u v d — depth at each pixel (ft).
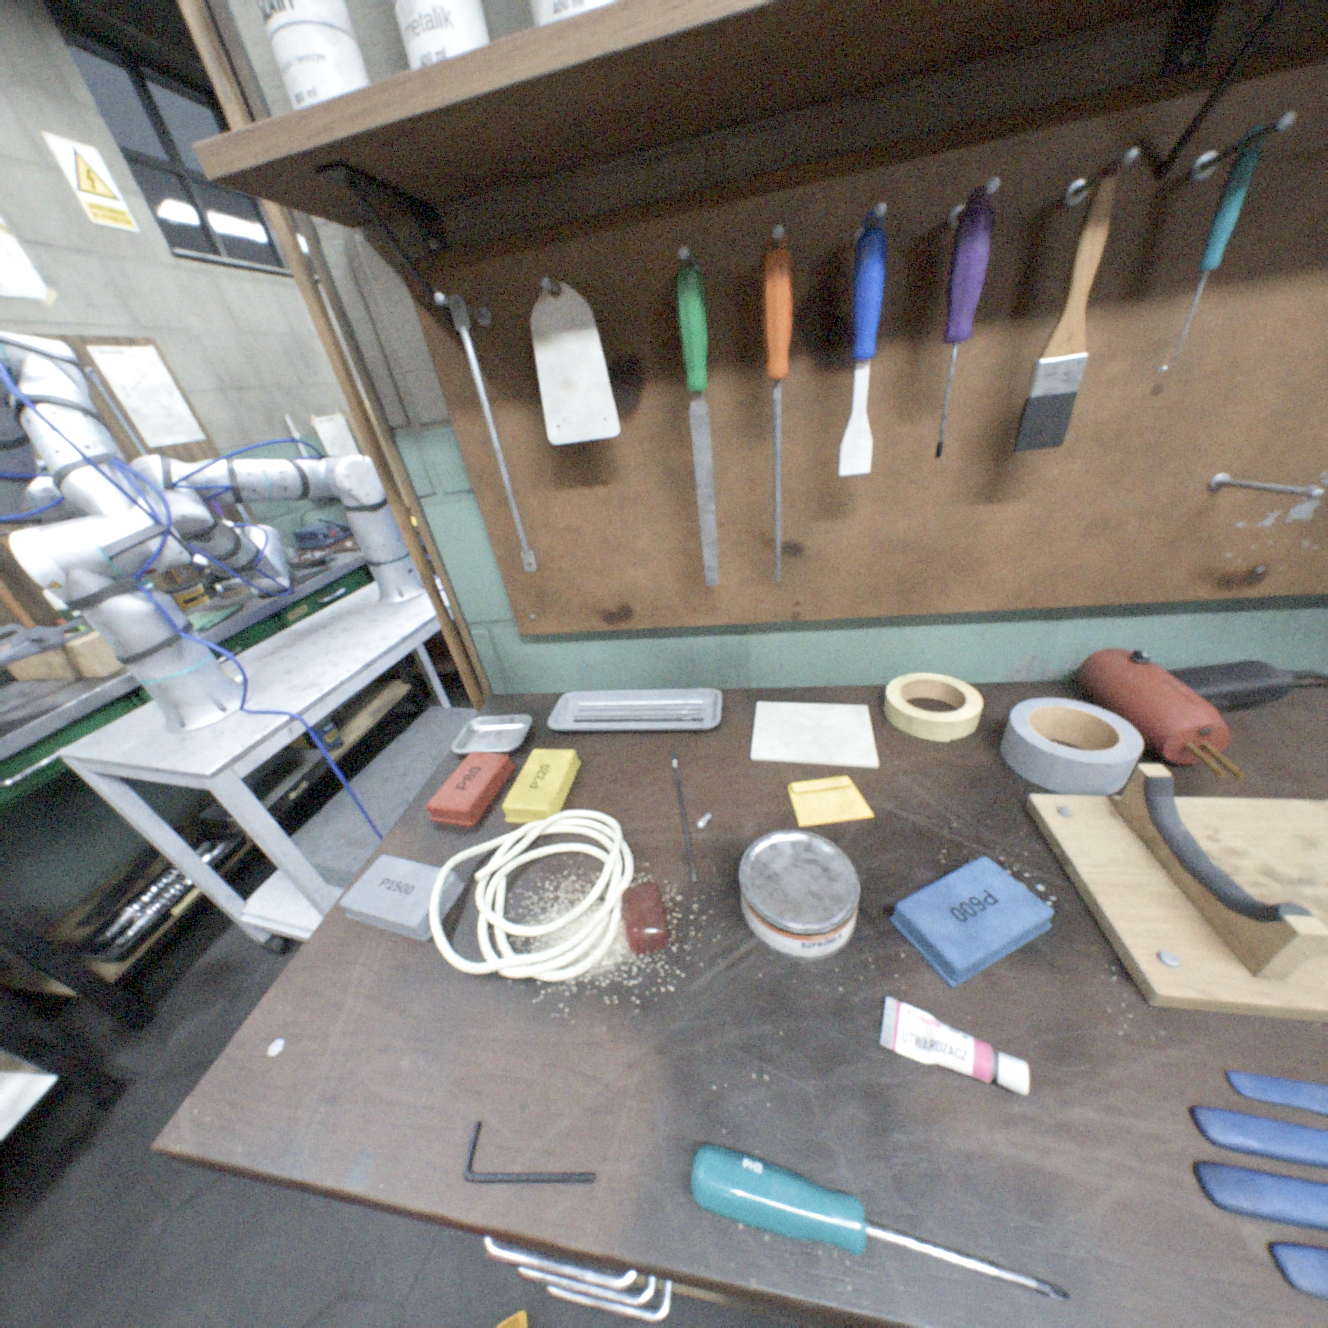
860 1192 0.962
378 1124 1.164
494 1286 2.777
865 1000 1.239
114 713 4.114
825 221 1.467
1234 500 1.681
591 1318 2.633
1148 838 1.408
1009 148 1.329
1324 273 1.360
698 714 2.344
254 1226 3.130
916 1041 1.135
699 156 1.477
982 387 1.624
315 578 5.925
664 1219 0.968
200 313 6.149
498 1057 1.247
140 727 3.476
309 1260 2.967
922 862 1.537
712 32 1.000
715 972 1.347
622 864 1.689
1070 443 1.669
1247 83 1.208
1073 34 1.232
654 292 1.628
